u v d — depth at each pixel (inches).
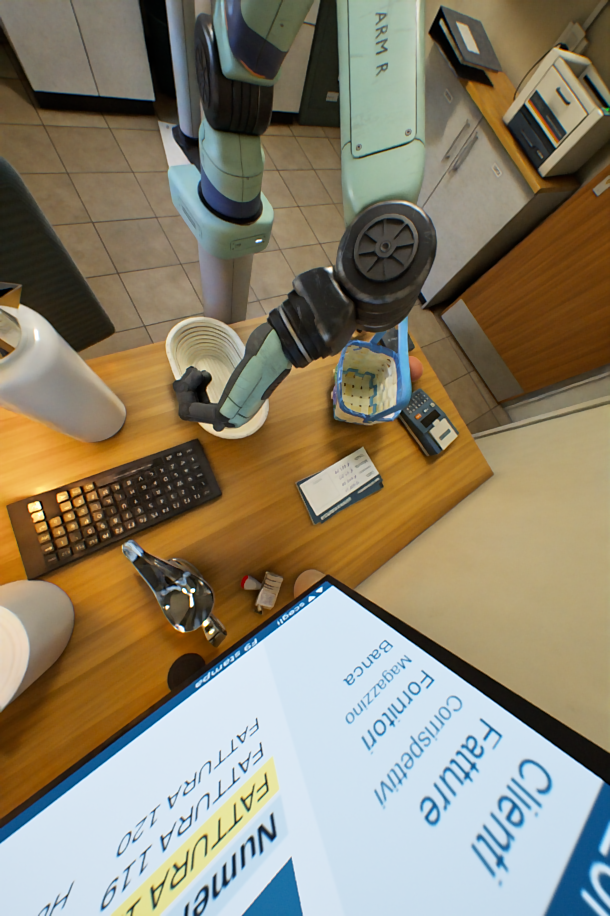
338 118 83.27
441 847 3.78
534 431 37.54
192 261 57.65
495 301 65.28
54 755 14.66
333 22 63.98
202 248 28.92
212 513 20.08
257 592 19.48
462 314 72.75
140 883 5.16
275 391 24.16
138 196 57.43
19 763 14.21
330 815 4.71
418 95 6.79
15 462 17.21
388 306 7.63
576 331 56.29
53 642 14.22
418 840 3.94
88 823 7.00
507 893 3.21
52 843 6.97
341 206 77.04
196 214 24.27
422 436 26.47
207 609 16.14
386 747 5.27
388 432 26.94
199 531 19.52
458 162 55.66
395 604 17.68
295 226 69.54
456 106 52.33
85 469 18.29
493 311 66.62
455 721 5.11
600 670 9.20
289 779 5.59
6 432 17.44
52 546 16.21
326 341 8.22
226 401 8.87
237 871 4.62
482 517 22.62
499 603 13.76
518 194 50.24
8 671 12.05
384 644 7.73
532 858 3.35
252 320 25.21
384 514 24.54
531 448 31.99
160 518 18.39
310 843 4.50
